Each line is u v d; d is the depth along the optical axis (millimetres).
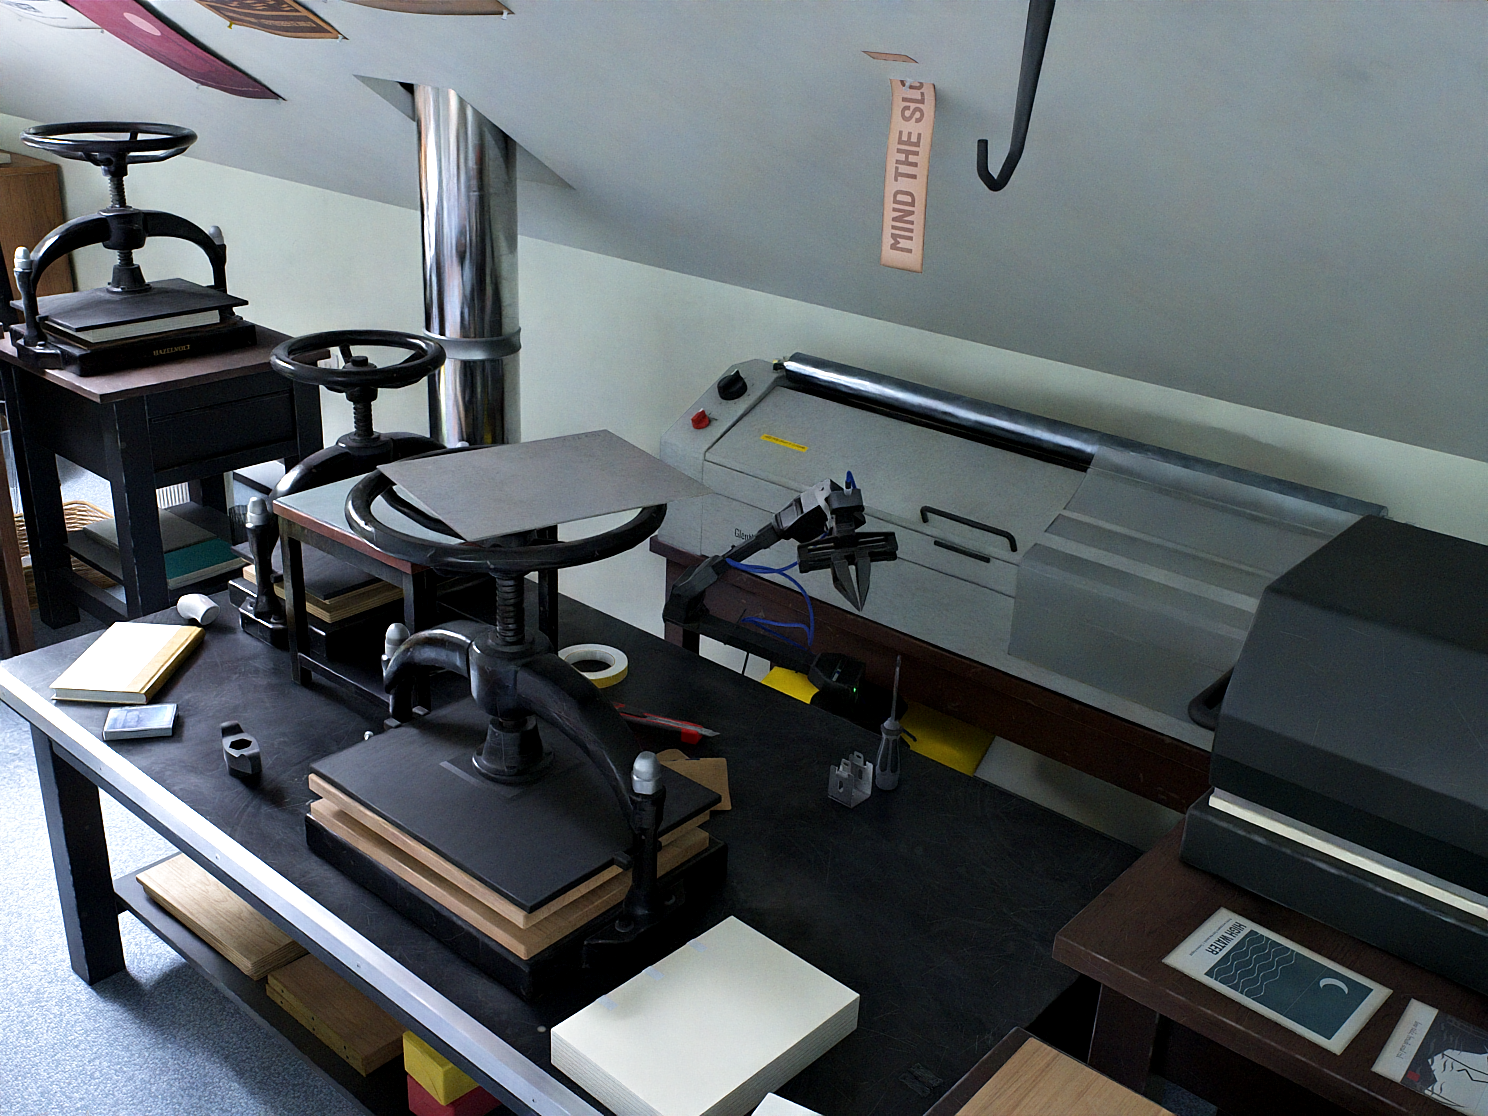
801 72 1819
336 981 2152
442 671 2241
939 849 1872
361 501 1563
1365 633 1401
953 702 2311
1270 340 2023
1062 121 1643
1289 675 1435
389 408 3953
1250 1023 1323
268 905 1754
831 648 2456
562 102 2330
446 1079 1881
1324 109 1385
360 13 2329
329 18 2423
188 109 3624
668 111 2161
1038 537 2150
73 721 2066
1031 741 2230
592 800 1697
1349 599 1441
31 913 2568
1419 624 1392
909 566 2270
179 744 2023
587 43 2034
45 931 2524
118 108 4011
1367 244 1617
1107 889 1504
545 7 1971
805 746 2098
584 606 2504
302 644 2179
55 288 4928
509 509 1551
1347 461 2263
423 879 1649
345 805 1722
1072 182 1792
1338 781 1403
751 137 2118
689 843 1739
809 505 2218
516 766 1708
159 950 2492
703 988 1534
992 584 2169
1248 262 1800
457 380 2846
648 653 2350
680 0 1765
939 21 1539
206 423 3216
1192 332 2124
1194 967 1393
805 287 2785
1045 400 2590
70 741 2035
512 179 2759
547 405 3508
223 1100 2181
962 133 1790
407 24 2283
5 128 5034
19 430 3389
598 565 3545
